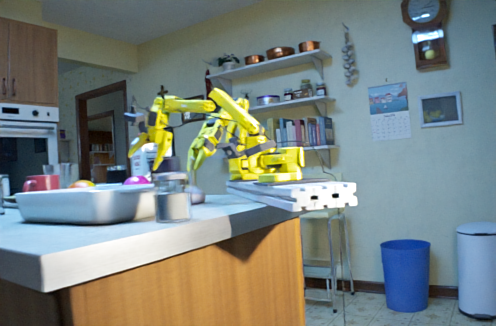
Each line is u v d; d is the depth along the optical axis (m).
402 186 2.688
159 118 0.913
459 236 2.232
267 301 0.825
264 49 3.287
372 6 2.767
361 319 2.330
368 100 2.809
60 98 5.056
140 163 1.165
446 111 2.502
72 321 0.453
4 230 0.629
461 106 2.458
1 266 0.456
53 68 2.698
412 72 2.629
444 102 2.503
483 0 2.349
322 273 3.037
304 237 3.119
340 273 2.954
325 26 2.977
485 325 2.014
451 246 2.508
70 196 0.648
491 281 2.075
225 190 3.546
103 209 0.630
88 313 0.469
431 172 2.577
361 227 2.858
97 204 0.626
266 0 3.264
